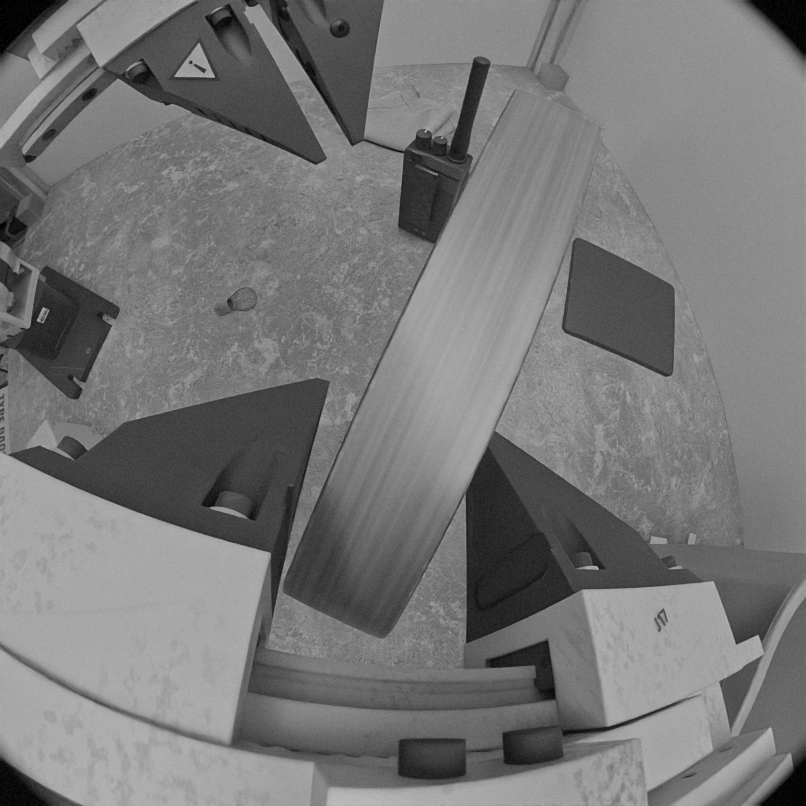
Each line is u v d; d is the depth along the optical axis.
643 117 0.313
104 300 0.319
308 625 0.299
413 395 0.080
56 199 0.347
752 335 0.288
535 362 0.347
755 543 0.314
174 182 0.357
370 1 0.059
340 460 0.081
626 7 0.218
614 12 0.239
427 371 0.080
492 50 0.393
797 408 0.242
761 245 0.238
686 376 0.359
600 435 0.341
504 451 0.087
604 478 0.335
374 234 0.357
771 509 0.288
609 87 0.335
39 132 0.052
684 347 0.365
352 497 0.081
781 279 0.227
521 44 0.380
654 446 0.344
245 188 0.359
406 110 0.372
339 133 0.376
